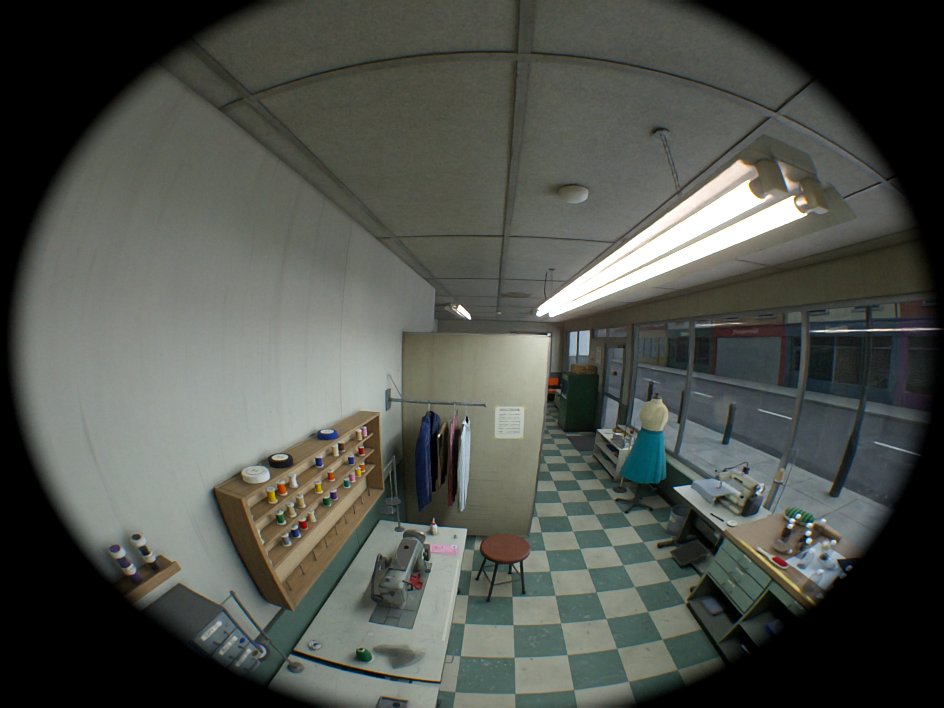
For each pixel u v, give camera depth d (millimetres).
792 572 580
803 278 1318
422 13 244
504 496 2238
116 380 327
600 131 602
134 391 367
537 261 2075
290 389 932
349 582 1007
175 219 424
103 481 248
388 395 1947
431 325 3313
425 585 1062
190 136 368
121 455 308
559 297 1749
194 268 512
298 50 290
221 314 619
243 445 678
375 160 794
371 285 1618
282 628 528
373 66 382
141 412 378
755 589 690
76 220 199
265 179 675
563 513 2764
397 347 2151
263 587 527
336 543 950
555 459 4379
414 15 248
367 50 332
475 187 1006
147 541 286
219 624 246
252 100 408
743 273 1763
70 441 205
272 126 537
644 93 419
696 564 1561
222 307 621
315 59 330
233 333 667
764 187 251
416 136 675
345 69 378
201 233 510
